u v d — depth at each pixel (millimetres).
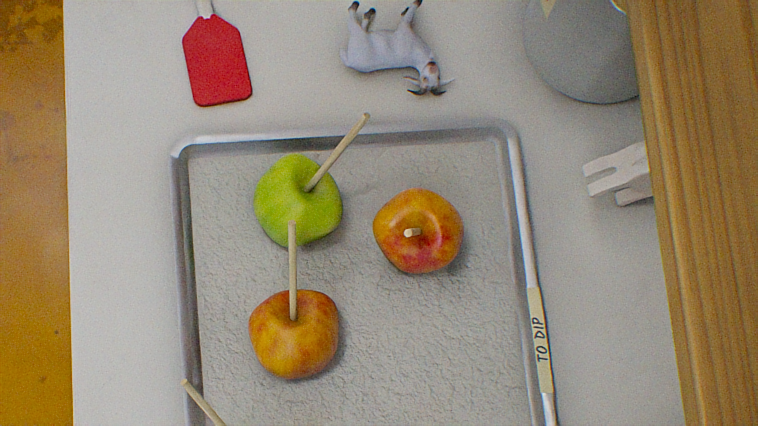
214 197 1234
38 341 2125
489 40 1286
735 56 778
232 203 1233
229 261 1218
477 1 1296
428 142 1254
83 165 1242
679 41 780
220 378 1190
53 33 2264
